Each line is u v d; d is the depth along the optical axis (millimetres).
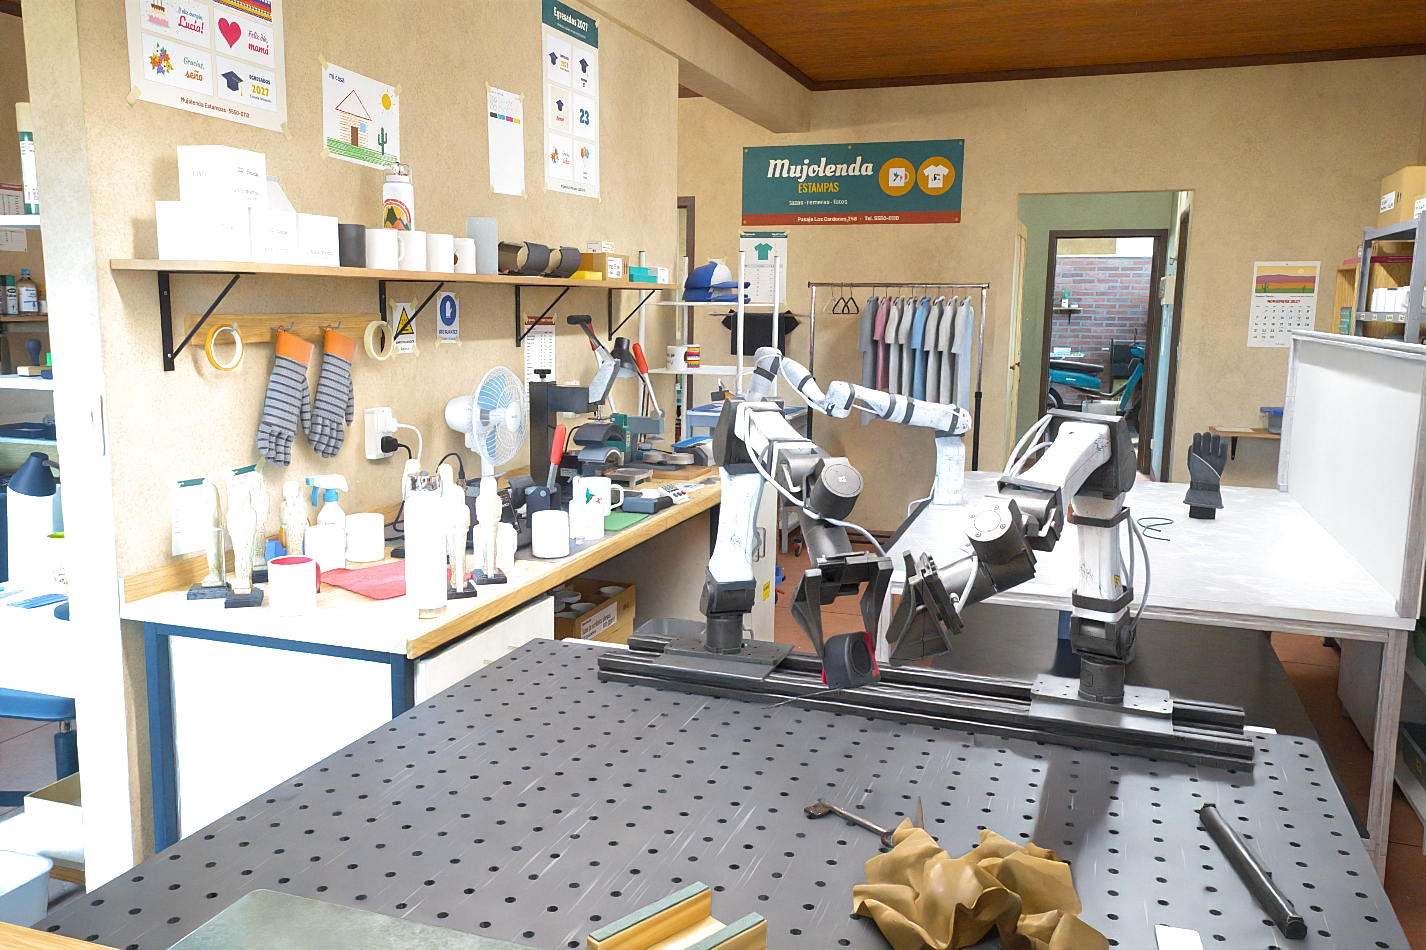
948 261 6464
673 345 4822
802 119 6455
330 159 2648
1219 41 5528
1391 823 3243
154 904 1222
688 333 7039
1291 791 1542
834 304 6715
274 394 2430
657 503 3098
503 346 3455
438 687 2054
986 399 6497
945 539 3333
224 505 2394
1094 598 1657
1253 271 5961
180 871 1290
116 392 2119
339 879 1273
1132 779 1568
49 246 2089
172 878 1275
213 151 2097
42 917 2277
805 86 6442
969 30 5316
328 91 2625
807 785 1529
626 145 4233
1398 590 2716
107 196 2077
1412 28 5288
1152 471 9386
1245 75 5856
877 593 1455
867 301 6241
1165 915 1224
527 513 2767
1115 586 1658
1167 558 3126
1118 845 1378
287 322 2511
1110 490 1578
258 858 1320
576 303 3914
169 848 1343
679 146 6902
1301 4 4860
